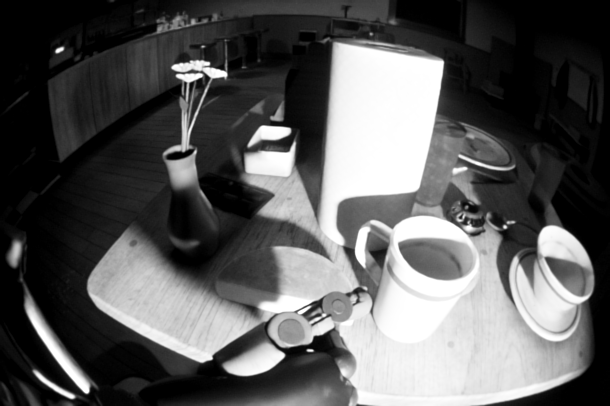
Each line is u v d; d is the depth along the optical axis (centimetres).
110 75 222.4
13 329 69.1
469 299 31.0
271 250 32.8
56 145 176.4
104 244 135.4
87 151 221.8
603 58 110.3
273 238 38.4
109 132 248.1
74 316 96.0
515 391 19.8
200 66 28.6
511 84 369.9
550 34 263.5
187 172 28.8
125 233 37.2
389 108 26.6
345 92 27.9
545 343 23.6
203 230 31.9
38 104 155.3
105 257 33.2
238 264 30.8
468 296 31.3
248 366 11.3
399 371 24.5
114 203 163.9
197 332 27.0
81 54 189.1
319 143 60.1
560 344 22.5
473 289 32.1
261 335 12.9
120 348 91.1
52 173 195.3
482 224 39.4
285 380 11.2
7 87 164.8
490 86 391.4
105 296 28.4
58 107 165.4
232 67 469.1
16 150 213.2
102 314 101.7
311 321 14.6
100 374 78.1
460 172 54.9
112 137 246.1
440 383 22.8
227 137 61.3
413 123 27.7
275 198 45.0
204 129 250.2
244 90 346.6
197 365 92.9
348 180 32.7
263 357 11.8
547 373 19.8
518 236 40.0
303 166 52.6
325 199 37.0
